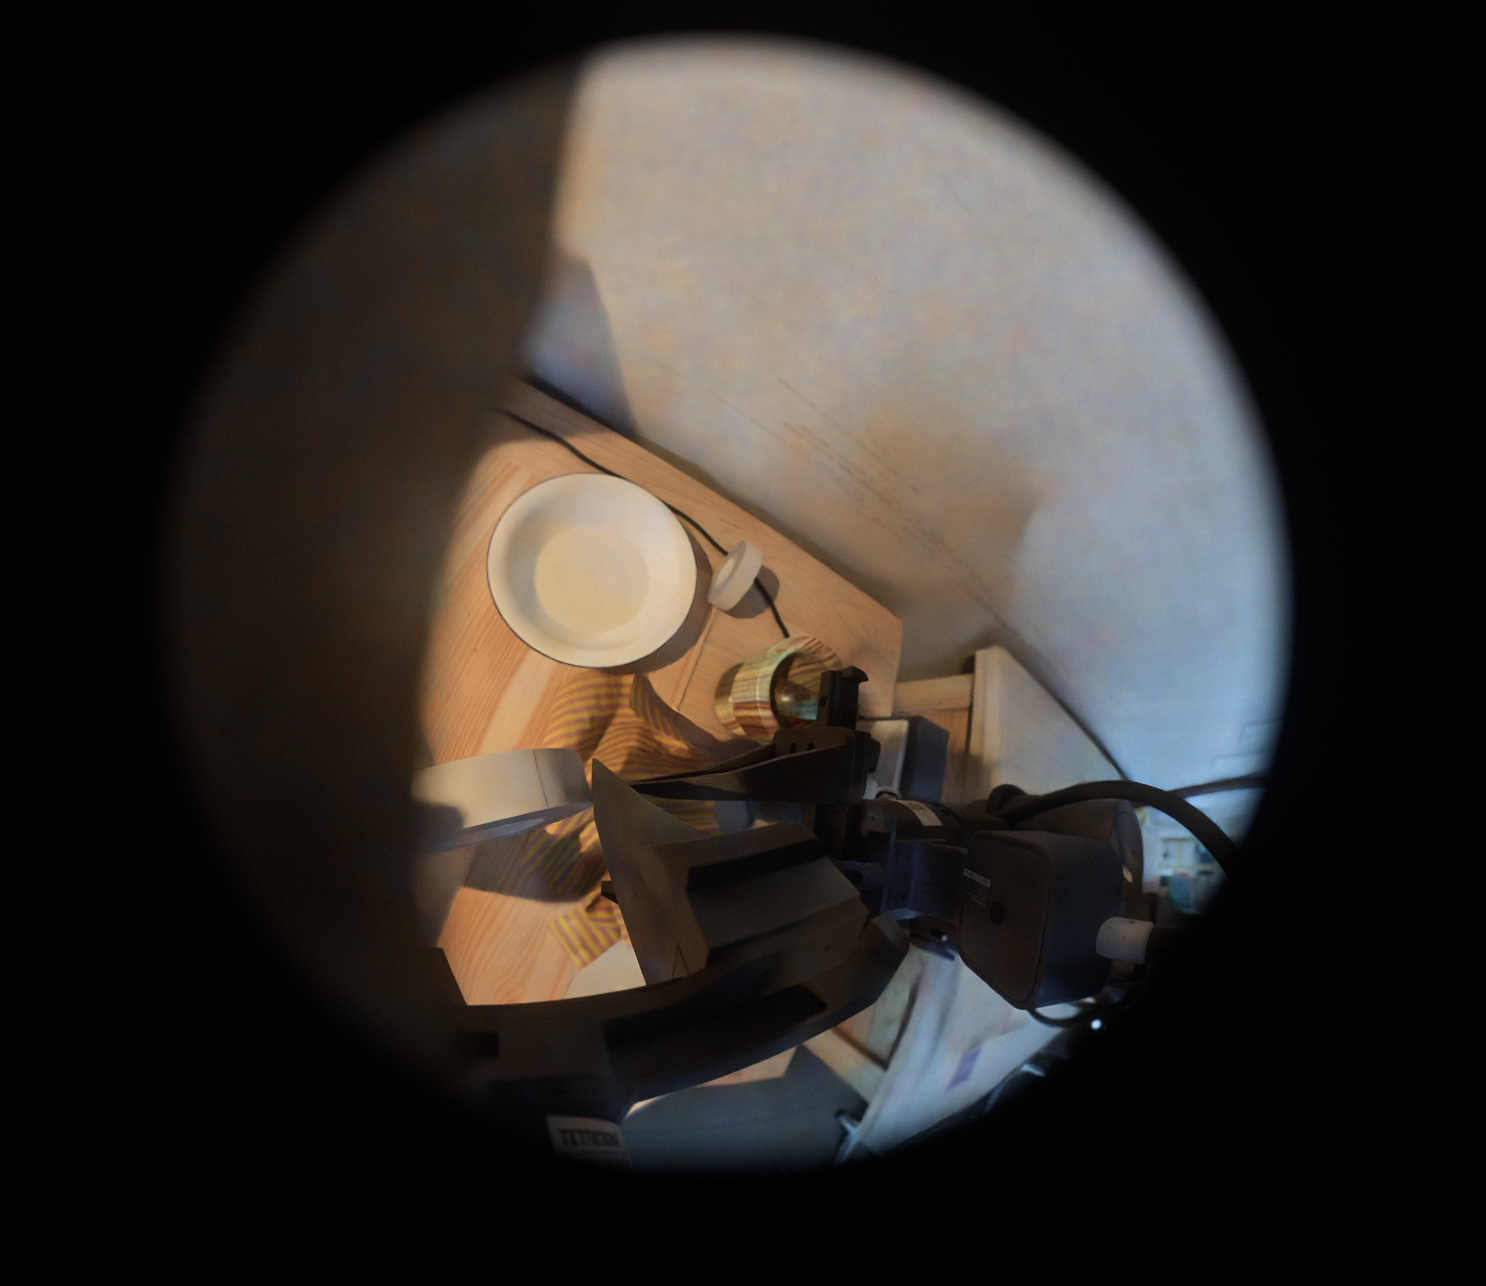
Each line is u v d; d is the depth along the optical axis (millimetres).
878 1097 221
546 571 308
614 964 236
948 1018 250
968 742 487
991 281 168
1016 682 470
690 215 196
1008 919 66
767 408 337
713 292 249
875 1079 255
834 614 459
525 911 222
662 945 57
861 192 153
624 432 428
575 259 244
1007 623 477
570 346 332
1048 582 376
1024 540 344
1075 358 179
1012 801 129
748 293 242
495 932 205
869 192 151
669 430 404
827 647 306
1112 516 263
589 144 154
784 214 181
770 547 442
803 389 305
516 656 281
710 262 227
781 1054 255
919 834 124
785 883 52
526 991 196
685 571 330
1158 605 310
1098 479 244
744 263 221
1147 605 320
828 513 436
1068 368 188
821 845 59
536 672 285
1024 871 68
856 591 492
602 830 95
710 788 120
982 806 136
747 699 280
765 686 267
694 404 360
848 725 157
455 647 260
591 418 421
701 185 175
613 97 121
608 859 90
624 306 279
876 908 104
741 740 353
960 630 541
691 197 184
